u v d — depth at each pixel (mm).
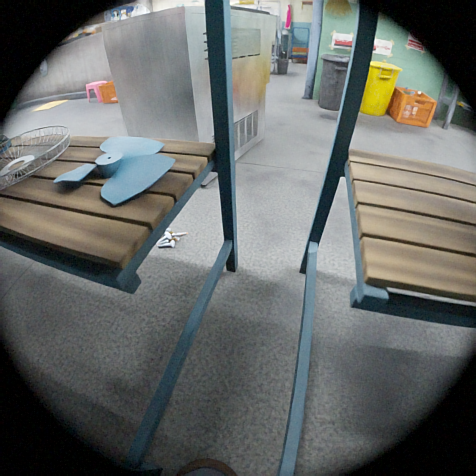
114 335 663
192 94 906
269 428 496
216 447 467
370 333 657
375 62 1977
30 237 320
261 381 575
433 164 475
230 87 437
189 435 485
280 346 641
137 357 618
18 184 441
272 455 453
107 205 370
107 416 503
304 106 2439
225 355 626
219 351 634
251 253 898
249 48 1158
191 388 563
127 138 534
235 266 809
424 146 1706
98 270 322
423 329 653
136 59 914
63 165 491
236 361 614
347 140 481
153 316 711
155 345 645
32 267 851
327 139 1735
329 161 526
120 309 727
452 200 373
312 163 1440
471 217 338
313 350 630
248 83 1239
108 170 425
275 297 757
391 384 549
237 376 585
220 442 475
